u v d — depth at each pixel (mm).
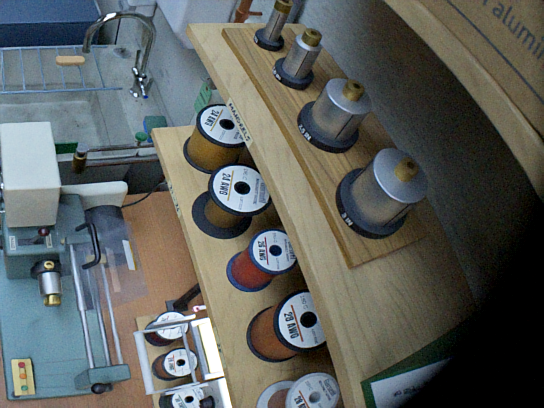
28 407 721
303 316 440
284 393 383
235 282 567
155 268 1013
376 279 318
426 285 299
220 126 709
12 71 1748
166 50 1379
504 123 158
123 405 724
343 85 432
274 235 544
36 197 777
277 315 447
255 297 548
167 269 1010
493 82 170
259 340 466
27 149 819
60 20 1698
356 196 359
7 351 806
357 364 250
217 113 732
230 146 675
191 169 744
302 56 493
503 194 286
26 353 804
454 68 202
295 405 337
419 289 298
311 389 351
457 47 198
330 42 634
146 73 1591
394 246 332
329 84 434
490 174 312
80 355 803
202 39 612
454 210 360
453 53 202
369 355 254
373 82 536
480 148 333
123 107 1455
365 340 268
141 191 1674
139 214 1142
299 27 653
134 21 1697
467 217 336
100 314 728
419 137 440
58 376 761
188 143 768
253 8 870
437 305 276
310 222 380
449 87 390
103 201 1006
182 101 1270
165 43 1385
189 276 992
